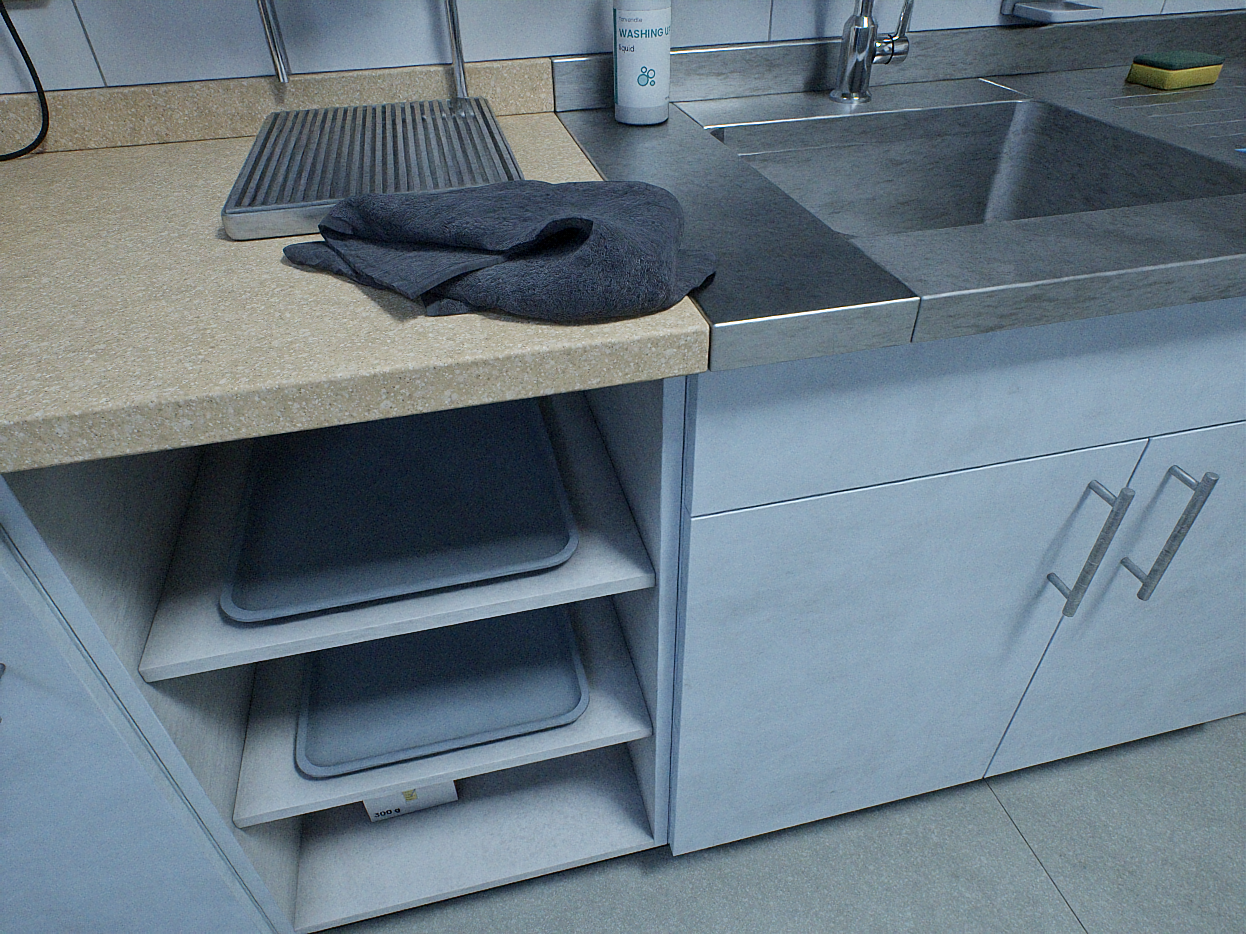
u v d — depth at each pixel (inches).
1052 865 43.93
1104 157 35.87
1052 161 38.95
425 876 39.64
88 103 34.31
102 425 18.27
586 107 39.21
